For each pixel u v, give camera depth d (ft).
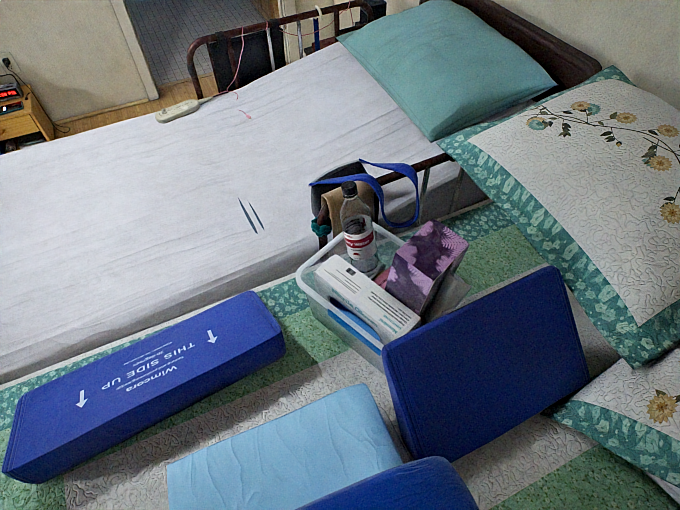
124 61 8.748
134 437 2.926
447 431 2.651
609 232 2.805
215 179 4.634
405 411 2.553
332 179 3.794
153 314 3.710
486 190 3.538
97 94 8.969
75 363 3.255
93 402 2.797
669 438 2.354
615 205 2.830
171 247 4.058
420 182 4.303
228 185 4.591
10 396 3.107
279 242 4.086
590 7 4.439
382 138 4.723
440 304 2.868
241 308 3.343
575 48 4.420
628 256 2.724
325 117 5.069
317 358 3.257
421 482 2.143
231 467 2.521
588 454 2.818
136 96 9.331
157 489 2.730
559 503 2.649
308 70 5.659
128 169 4.745
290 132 5.037
